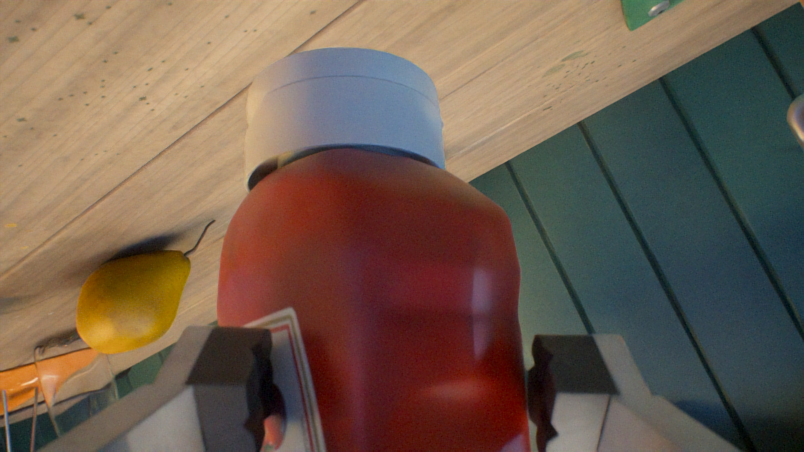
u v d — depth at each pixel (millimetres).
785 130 599
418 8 260
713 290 634
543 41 364
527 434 105
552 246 710
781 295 609
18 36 175
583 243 692
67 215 308
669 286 654
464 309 99
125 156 274
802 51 591
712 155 629
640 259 666
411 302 95
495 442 100
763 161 609
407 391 91
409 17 264
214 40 218
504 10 299
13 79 191
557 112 558
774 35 600
